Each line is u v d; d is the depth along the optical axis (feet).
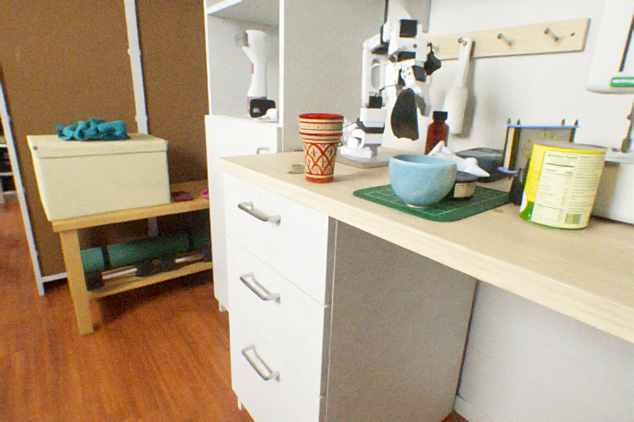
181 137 6.021
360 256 2.077
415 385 2.922
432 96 3.295
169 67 5.645
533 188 1.465
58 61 4.798
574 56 2.405
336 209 1.721
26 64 4.610
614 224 1.518
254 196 2.460
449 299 2.916
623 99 2.239
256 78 4.156
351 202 1.698
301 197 1.941
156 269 5.323
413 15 3.076
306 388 2.287
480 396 3.363
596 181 1.371
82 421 3.317
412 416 3.032
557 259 1.147
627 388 2.444
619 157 1.657
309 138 1.956
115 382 3.774
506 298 3.025
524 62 2.650
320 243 1.933
